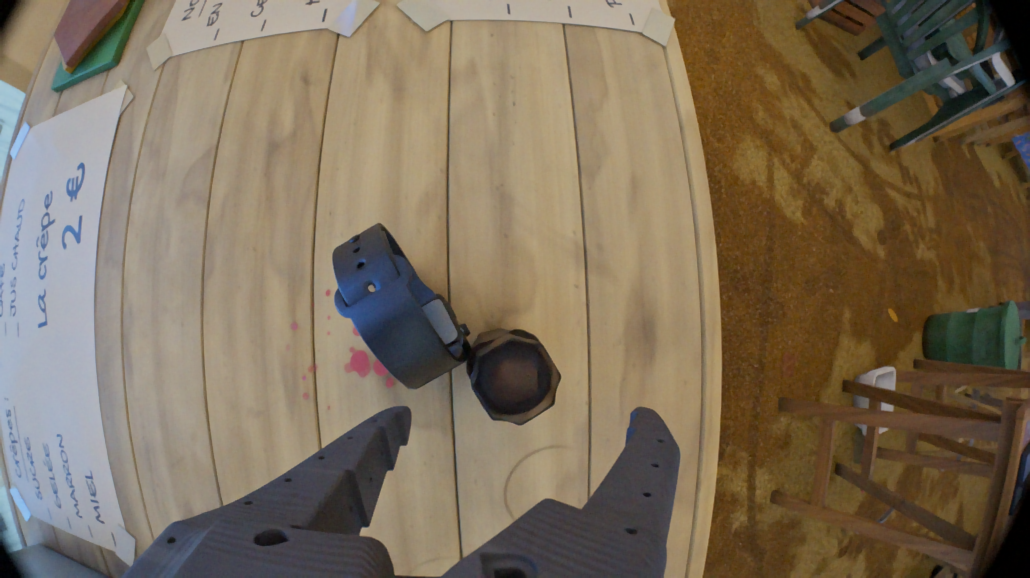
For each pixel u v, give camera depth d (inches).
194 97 7.02
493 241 7.49
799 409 36.88
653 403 7.58
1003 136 47.32
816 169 43.75
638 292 7.74
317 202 7.21
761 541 38.36
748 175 41.94
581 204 7.82
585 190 7.80
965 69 21.65
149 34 6.95
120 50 6.67
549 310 7.49
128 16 6.55
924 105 51.96
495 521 7.03
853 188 44.63
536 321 7.45
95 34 5.93
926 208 47.88
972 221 51.63
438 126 7.58
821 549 39.39
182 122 6.95
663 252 7.87
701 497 7.51
